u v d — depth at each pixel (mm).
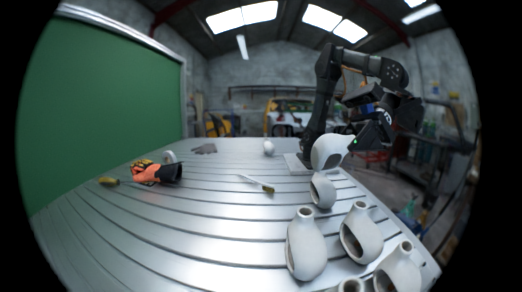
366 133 199
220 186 421
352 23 2925
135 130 664
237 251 194
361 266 115
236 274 148
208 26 3901
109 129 472
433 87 1268
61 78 148
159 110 887
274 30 5190
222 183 440
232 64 6533
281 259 173
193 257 178
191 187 410
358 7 2040
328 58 342
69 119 234
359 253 135
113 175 424
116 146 521
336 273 122
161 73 853
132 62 556
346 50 284
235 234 234
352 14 2493
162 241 193
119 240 156
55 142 164
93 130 374
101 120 418
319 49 5951
